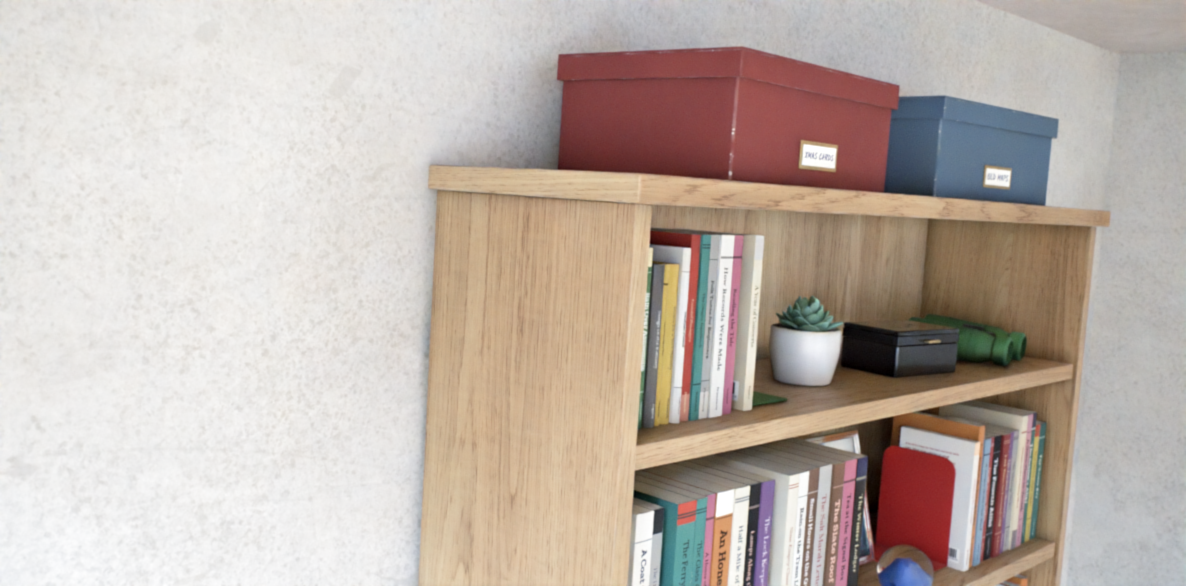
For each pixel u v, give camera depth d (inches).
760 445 49.17
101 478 34.00
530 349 37.51
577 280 35.75
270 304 37.53
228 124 35.76
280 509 38.66
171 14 34.03
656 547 38.40
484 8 42.82
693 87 38.79
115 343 33.87
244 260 36.67
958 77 71.39
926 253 68.31
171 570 35.98
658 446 36.18
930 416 59.20
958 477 56.79
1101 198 91.74
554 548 36.81
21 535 32.48
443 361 41.14
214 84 35.27
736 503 41.60
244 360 37.06
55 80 31.81
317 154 38.22
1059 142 84.24
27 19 31.11
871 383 50.71
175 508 35.85
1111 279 92.13
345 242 39.41
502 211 38.46
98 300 33.36
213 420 36.48
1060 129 84.11
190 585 36.52
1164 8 70.77
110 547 34.44
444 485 41.24
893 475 59.36
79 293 32.94
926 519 57.99
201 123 35.10
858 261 62.73
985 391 53.87
